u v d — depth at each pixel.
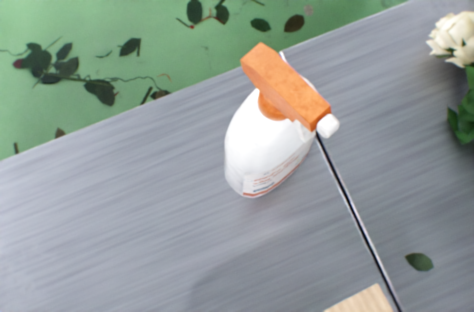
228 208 0.980
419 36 1.035
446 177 0.991
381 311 0.792
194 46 1.889
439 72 1.024
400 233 0.975
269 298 0.955
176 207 0.980
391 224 0.977
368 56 1.028
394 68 1.024
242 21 1.904
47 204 0.980
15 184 0.985
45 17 1.903
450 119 0.992
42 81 1.862
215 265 0.964
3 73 1.870
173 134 1.002
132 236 0.971
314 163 0.994
